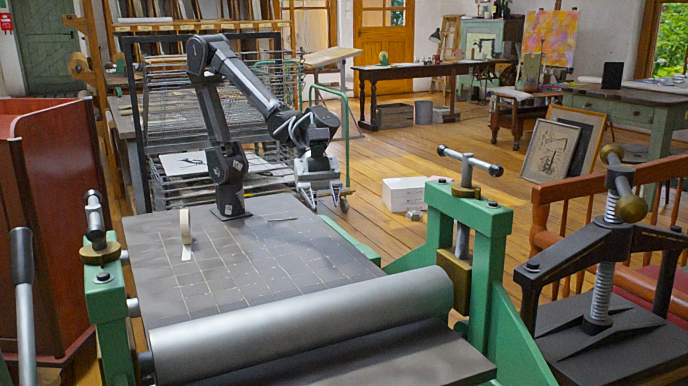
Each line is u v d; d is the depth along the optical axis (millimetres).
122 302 594
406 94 9238
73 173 2084
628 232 1016
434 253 946
